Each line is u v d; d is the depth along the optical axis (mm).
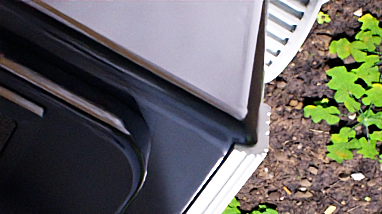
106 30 147
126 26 151
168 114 147
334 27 1445
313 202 1715
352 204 1707
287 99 1561
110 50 144
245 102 154
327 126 1587
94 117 140
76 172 143
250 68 163
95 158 142
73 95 140
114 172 143
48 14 142
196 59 155
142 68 146
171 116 147
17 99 135
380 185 1664
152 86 146
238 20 172
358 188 1675
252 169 153
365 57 1465
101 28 146
